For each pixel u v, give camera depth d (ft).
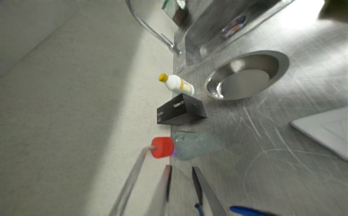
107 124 0.814
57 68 0.708
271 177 0.469
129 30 1.361
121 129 0.878
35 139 0.547
